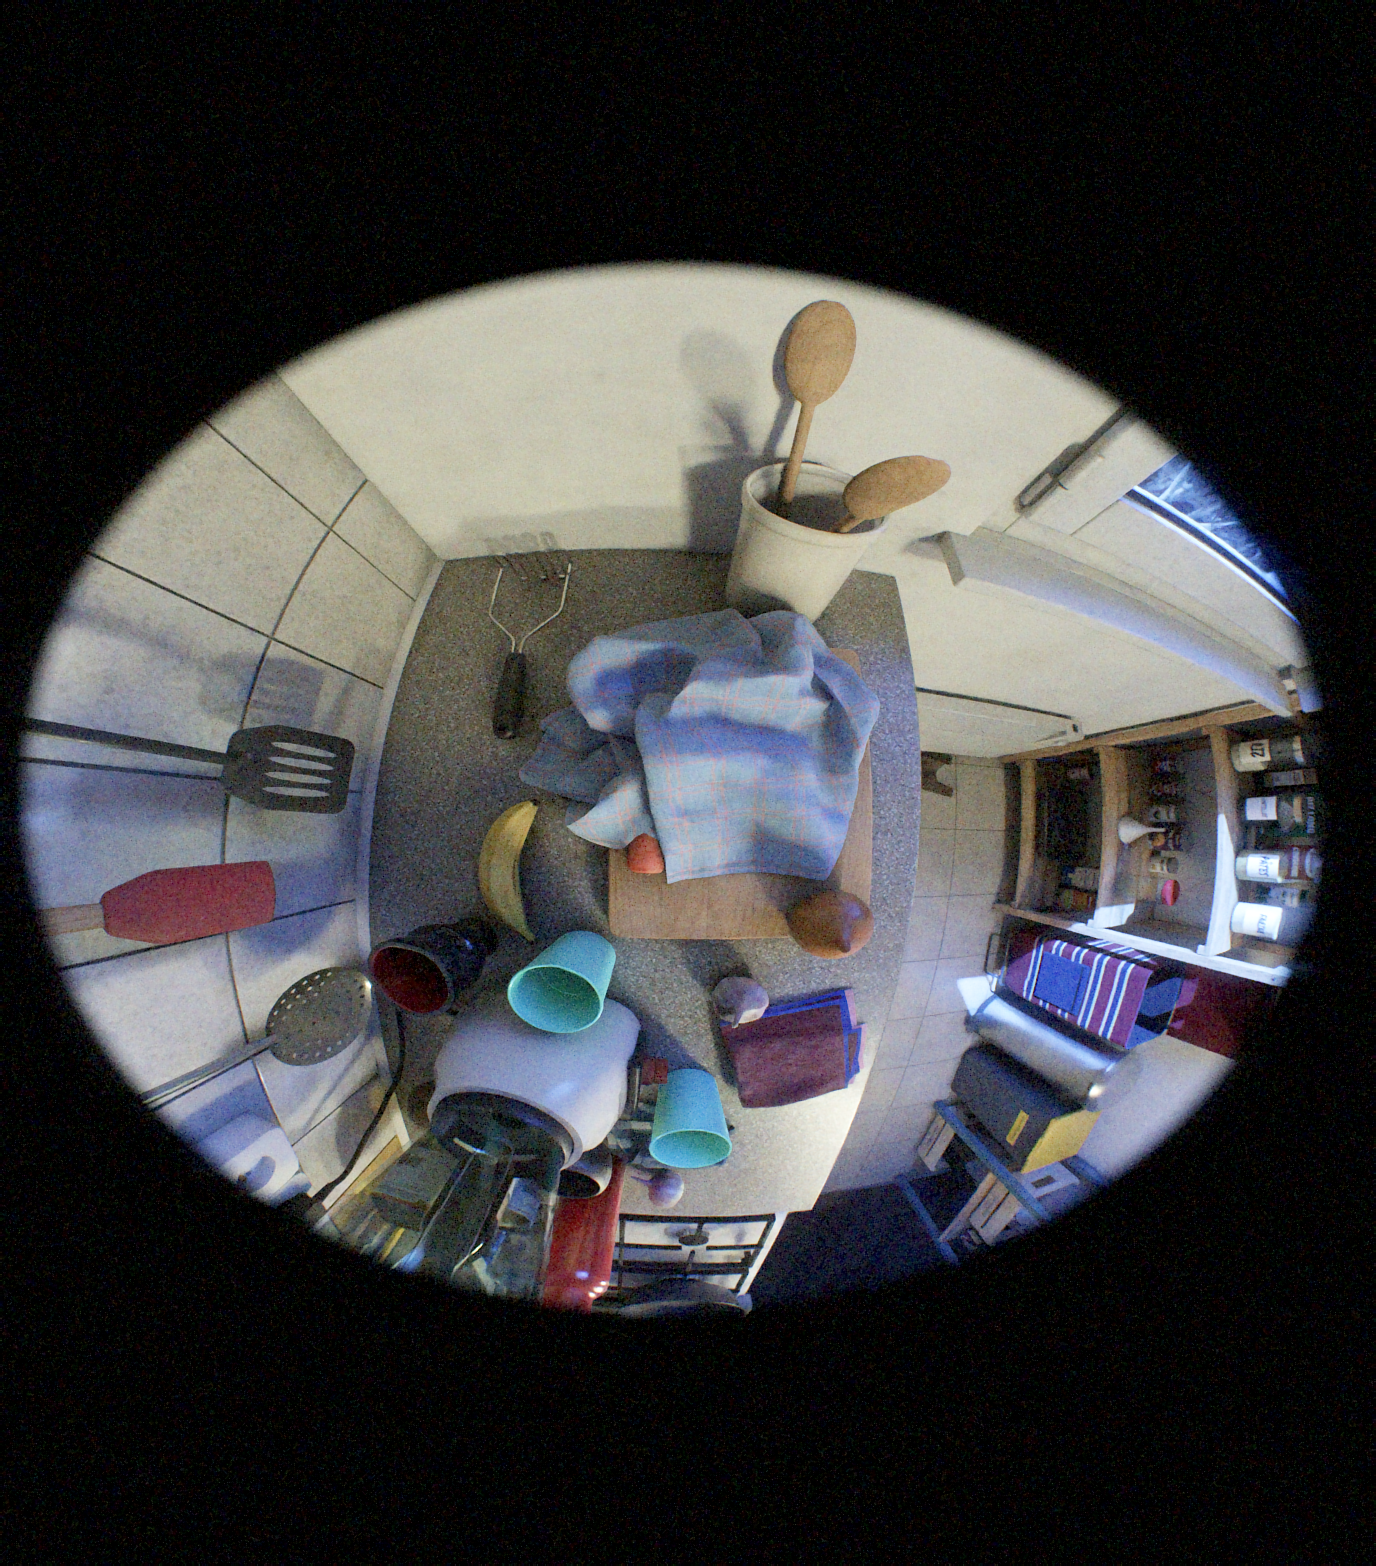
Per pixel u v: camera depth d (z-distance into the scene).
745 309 0.094
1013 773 1.255
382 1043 0.315
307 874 0.262
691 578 0.375
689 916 0.314
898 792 0.348
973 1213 0.591
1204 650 0.269
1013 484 0.194
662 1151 0.226
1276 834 0.381
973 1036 1.131
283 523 0.169
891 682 0.361
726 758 0.257
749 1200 0.286
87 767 0.091
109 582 0.077
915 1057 1.125
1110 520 0.189
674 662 0.308
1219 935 0.406
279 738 0.184
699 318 0.103
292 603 0.208
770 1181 0.291
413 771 0.352
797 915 0.280
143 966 0.109
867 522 0.237
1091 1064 0.603
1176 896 0.581
